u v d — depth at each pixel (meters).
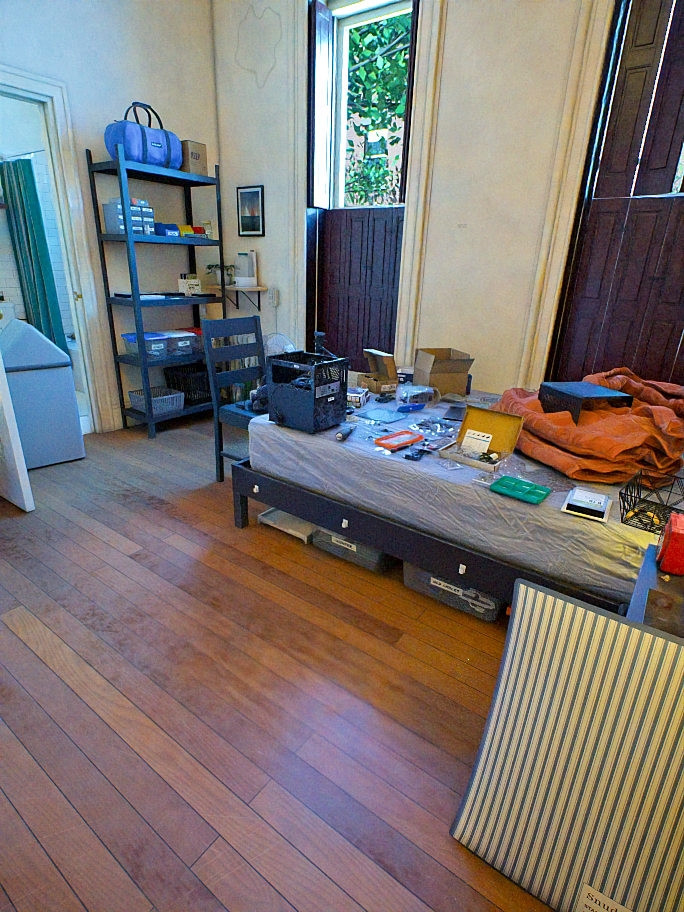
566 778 0.960
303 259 3.644
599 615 0.960
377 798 1.216
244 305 4.159
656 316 2.647
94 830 1.128
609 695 0.923
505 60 2.561
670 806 0.873
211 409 4.306
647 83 2.408
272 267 3.865
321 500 2.027
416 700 1.494
